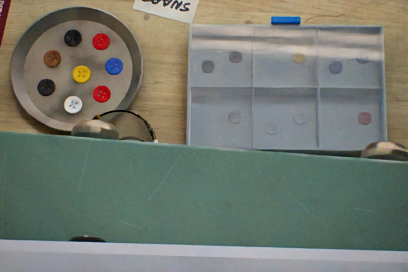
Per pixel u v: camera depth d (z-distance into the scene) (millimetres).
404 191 581
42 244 431
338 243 573
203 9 1052
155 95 1026
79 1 1060
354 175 585
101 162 592
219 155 591
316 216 578
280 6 1050
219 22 1047
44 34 1048
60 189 588
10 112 1026
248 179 586
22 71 1035
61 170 592
